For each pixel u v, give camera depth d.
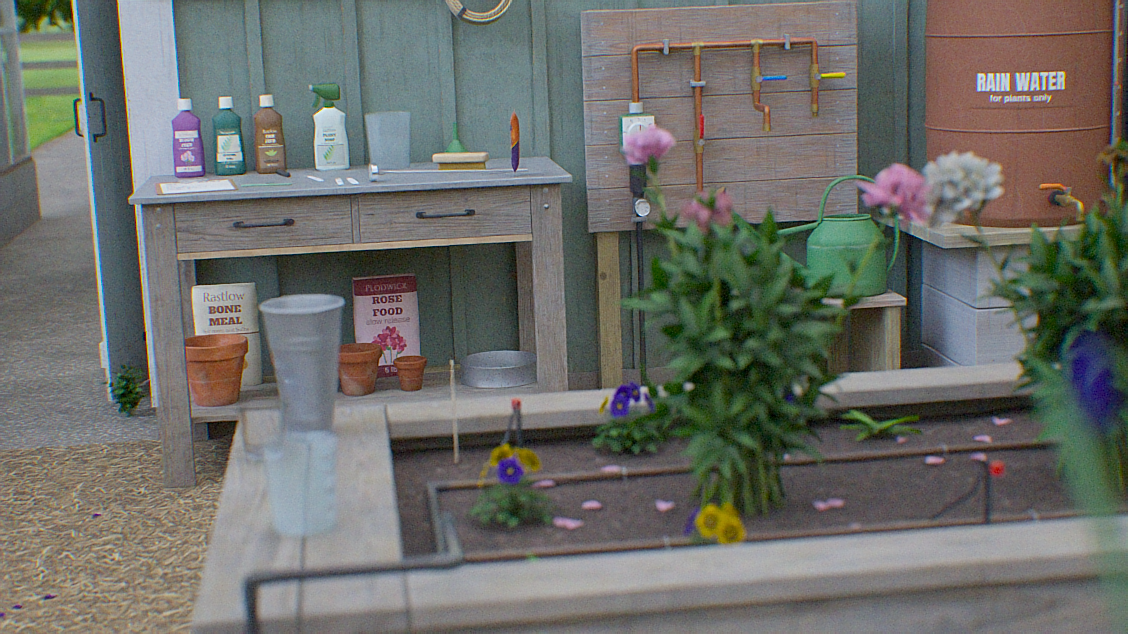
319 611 2.245
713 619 2.338
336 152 5.282
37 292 8.451
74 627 3.882
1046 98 4.956
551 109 5.504
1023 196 5.028
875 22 5.586
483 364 5.410
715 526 2.462
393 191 4.892
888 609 2.369
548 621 2.308
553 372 5.049
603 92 5.364
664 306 2.836
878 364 5.322
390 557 2.448
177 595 4.066
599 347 5.568
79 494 4.936
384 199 4.892
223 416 4.986
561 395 3.383
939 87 5.141
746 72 5.411
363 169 5.303
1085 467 0.749
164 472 4.956
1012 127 4.989
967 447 3.141
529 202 4.948
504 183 4.895
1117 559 0.750
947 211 2.816
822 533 2.692
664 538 2.682
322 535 2.560
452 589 2.308
